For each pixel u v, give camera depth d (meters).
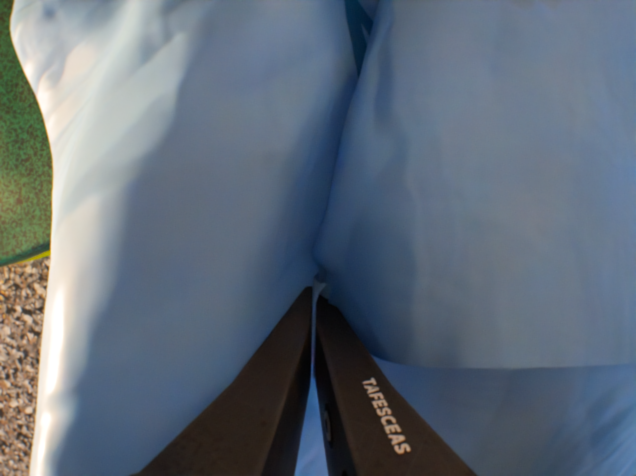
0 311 0.190
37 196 0.157
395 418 0.076
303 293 0.113
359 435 0.072
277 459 0.077
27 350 0.190
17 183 0.158
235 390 0.082
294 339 0.096
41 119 0.156
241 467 0.066
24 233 0.158
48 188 0.157
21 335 0.190
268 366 0.088
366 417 0.076
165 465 0.066
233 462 0.067
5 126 0.157
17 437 0.193
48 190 0.157
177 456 0.068
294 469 0.099
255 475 0.065
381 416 0.076
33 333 0.189
